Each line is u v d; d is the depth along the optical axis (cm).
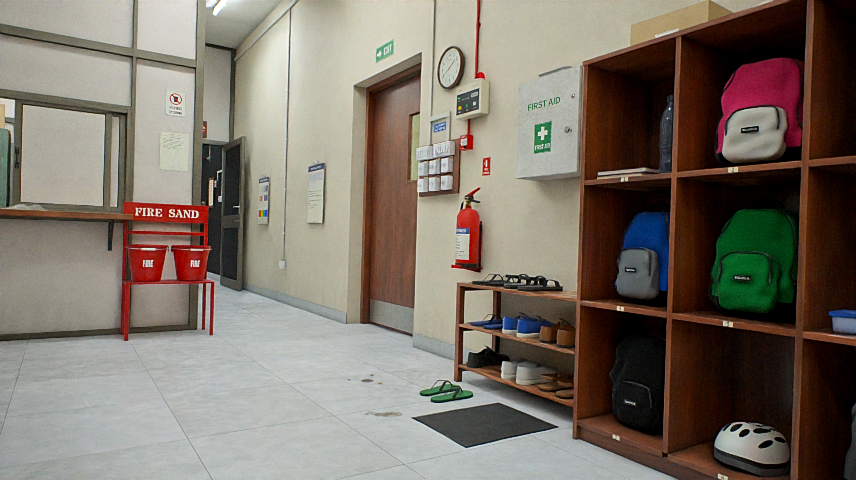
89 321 414.4
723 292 182.1
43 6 394.9
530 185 309.8
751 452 174.4
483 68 346.8
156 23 434.1
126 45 423.4
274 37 697.1
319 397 272.5
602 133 228.5
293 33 639.0
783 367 197.0
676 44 190.6
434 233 388.6
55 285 402.5
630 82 237.3
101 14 414.1
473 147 353.6
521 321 269.6
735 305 179.7
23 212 364.8
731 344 210.7
